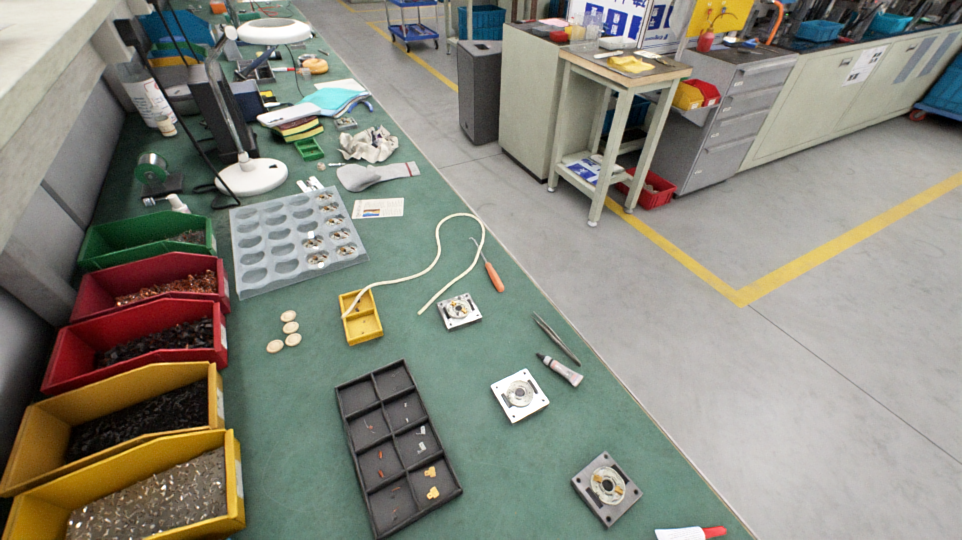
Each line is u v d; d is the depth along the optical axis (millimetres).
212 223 808
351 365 569
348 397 529
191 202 861
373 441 486
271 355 577
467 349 595
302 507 434
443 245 775
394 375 552
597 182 1955
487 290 687
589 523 430
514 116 2422
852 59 2320
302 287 681
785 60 1941
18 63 257
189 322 598
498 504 441
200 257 655
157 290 633
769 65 1868
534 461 477
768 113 2241
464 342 604
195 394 505
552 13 4684
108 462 397
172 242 657
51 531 385
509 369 571
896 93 2994
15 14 359
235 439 473
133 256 641
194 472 437
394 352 587
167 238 743
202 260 660
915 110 3351
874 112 3018
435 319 636
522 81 2224
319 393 535
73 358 507
